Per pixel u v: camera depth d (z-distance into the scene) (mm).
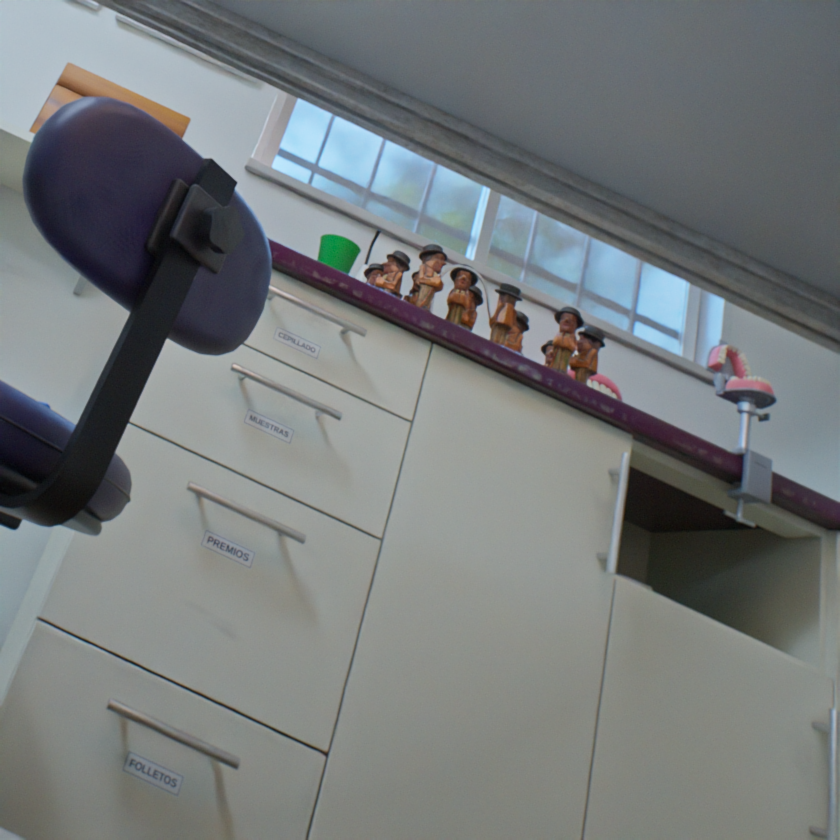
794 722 1220
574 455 1328
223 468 1223
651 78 598
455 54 654
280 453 1247
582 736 1161
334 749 1100
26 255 1751
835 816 1142
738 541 1513
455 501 1264
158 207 855
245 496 1212
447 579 1215
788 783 1184
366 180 2044
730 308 2011
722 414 1890
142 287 818
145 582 1142
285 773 1079
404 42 665
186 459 1219
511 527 1263
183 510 1189
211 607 1144
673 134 635
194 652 1118
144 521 1174
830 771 1169
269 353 1307
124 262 818
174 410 1245
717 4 528
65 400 1644
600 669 1202
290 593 1169
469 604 1206
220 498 1169
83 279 1705
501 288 1483
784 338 2004
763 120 590
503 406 1341
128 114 851
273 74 718
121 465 877
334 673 1137
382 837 1069
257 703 1106
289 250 1360
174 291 830
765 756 1193
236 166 1929
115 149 833
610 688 1193
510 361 1349
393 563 1211
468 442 1306
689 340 2041
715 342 1982
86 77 1668
